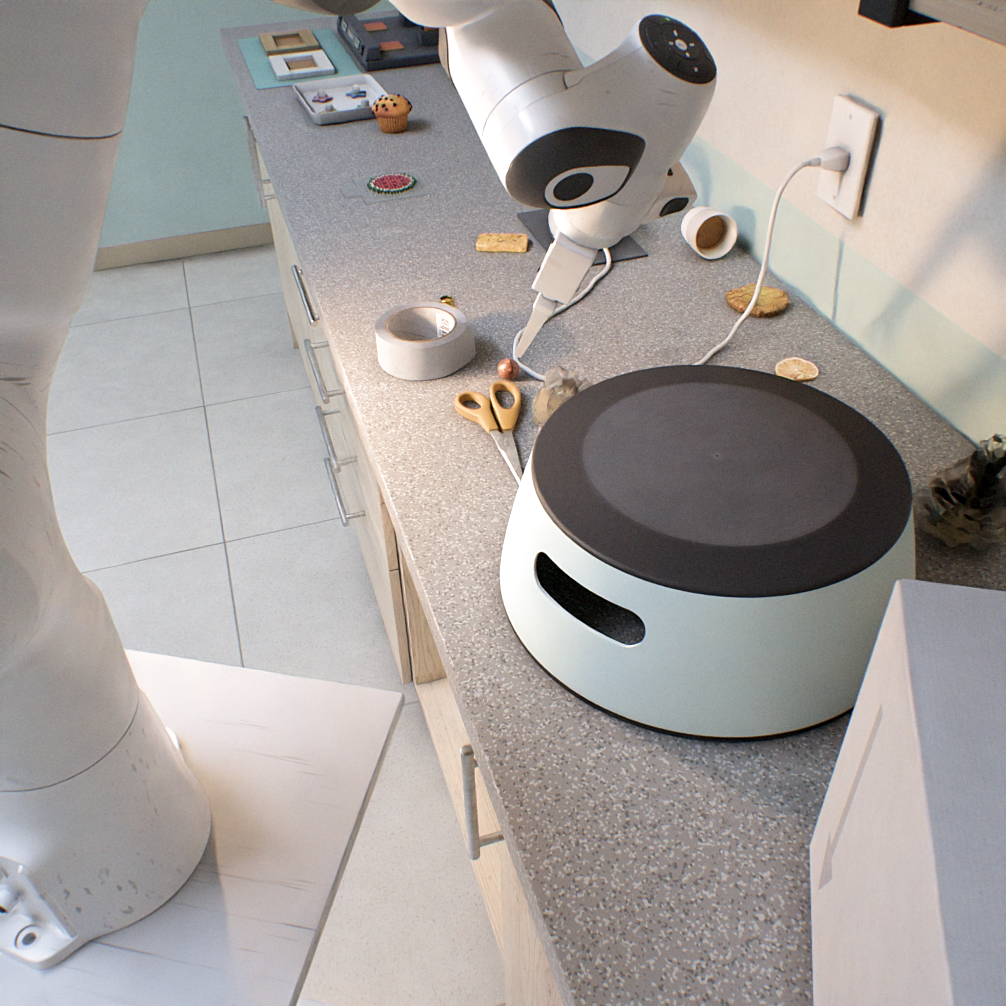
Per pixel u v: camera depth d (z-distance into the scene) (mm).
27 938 648
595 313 1278
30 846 599
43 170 386
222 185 3388
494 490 1005
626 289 1325
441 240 1460
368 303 1318
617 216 847
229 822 713
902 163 1061
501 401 1128
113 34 381
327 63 2118
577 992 618
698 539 730
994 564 900
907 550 761
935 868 397
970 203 978
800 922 649
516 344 1213
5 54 355
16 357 487
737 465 797
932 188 1025
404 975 1526
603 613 868
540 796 728
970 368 1027
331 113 1843
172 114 3204
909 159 1049
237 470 2530
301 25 2417
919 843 420
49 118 376
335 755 755
